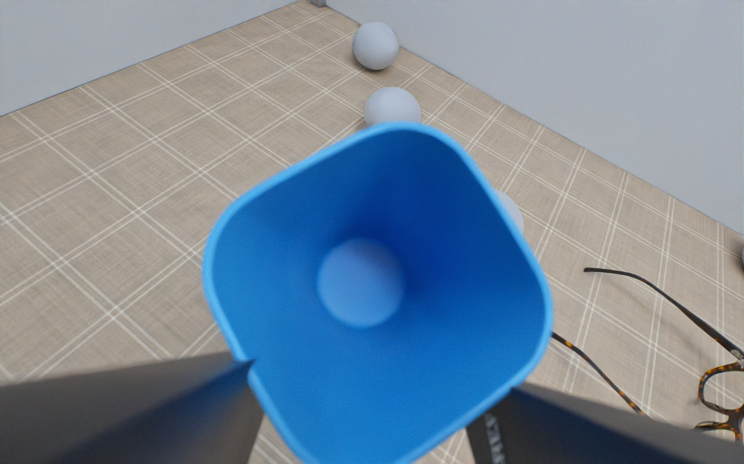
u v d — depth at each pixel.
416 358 0.101
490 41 0.476
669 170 0.455
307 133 0.409
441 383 0.080
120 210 0.309
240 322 0.067
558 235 0.394
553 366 0.305
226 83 0.431
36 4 0.316
